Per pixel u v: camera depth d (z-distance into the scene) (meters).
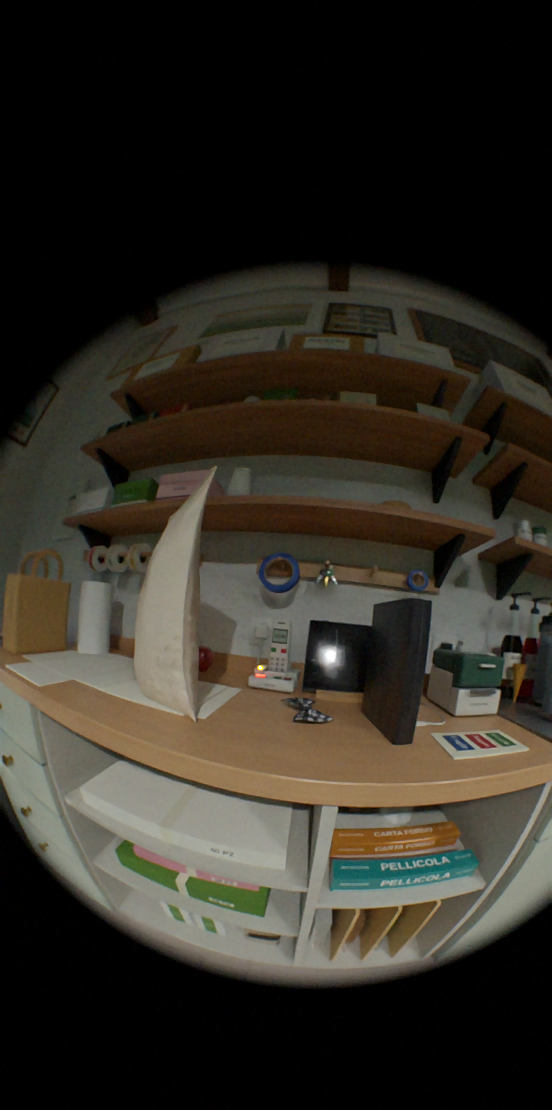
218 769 0.238
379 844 0.399
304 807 0.508
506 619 0.714
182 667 0.336
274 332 0.520
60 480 0.788
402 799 0.231
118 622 0.760
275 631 0.623
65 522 0.565
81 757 0.376
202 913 0.283
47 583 0.466
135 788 0.387
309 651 0.594
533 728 0.359
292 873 0.304
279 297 0.758
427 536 0.619
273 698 0.515
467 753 0.289
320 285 0.721
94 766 0.413
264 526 0.690
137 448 0.620
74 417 0.798
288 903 0.363
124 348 0.799
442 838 0.400
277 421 0.568
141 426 0.516
